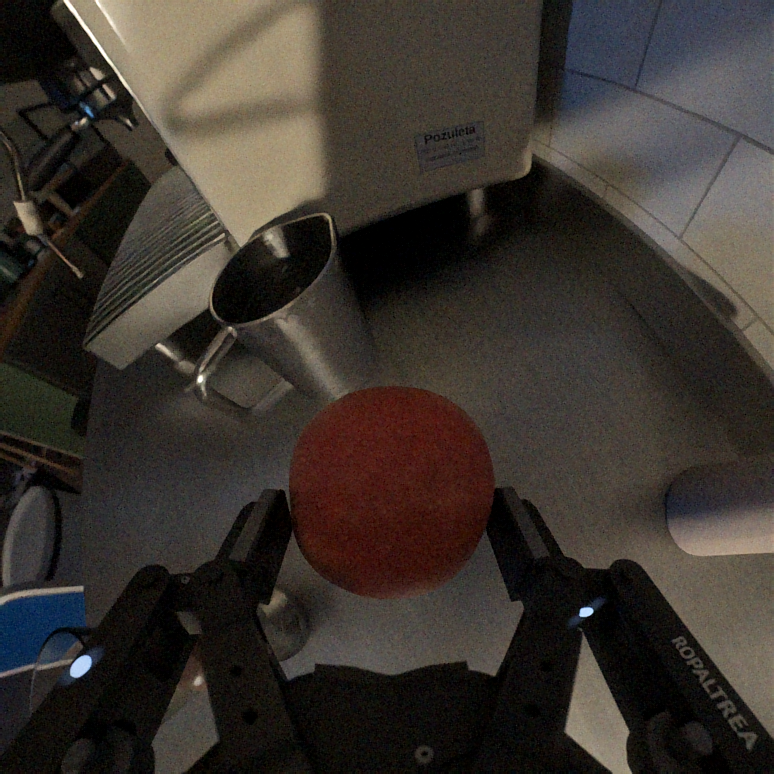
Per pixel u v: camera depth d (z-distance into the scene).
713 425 0.159
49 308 0.910
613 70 0.116
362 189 0.199
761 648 0.091
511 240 0.266
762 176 0.080
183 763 0.118
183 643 0.055
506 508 0.093
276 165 0.159
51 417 0.977
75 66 0.121
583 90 0.144
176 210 0.262
